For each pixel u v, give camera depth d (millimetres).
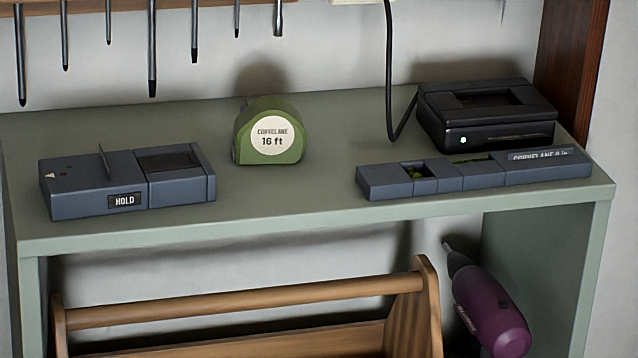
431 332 1405
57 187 1172
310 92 1436
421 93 1366
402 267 1586
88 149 1296
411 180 1242
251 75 1411
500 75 1496
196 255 1499
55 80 1354
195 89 1401
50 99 1362
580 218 1335
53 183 1178
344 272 1566
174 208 1206
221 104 1398
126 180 1189
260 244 1516
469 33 1459
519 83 1388
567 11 1411
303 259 1542
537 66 1494
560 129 1389
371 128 1368
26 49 1330
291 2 1370
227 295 1367
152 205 1200
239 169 1277
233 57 1396
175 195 1203
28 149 1289
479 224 1587
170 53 1374
